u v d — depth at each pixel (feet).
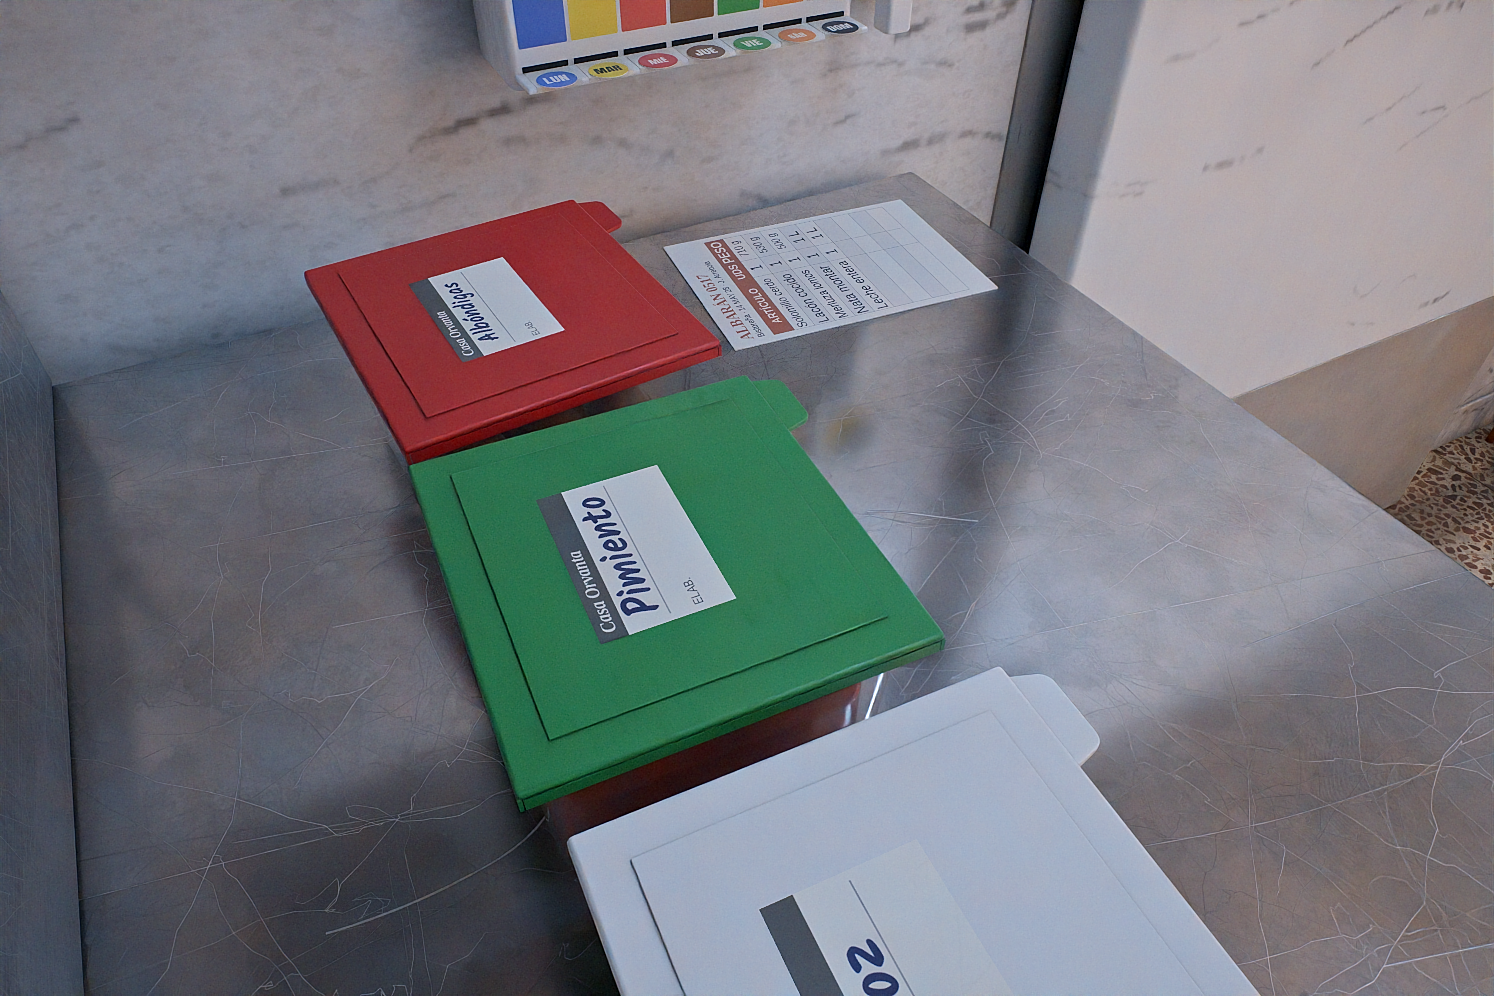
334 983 1.279
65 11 1.846
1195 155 3.171
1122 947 0.973
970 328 2.345
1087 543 1.848
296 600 1.738
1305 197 3.596
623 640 1.240
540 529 1.377
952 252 2.583
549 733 1.144
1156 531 1.871
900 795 1.090
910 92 2.846
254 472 1.973
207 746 1.528
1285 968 1.299
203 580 1.769
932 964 0.960
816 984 0.946
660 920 0.990
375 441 2.042
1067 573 1.794
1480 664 1.653
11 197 1.987
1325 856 1.410
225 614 1.714
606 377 1.632
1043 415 2.116
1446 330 4.825
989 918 0.993
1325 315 4.193
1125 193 3.128
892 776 1.107
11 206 1.997
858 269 2.520
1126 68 2.808
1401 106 3.527
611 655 1.223
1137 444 2.050
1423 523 5.961
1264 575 1.793
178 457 2.003
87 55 1.903
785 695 1.191
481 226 1.983
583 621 1.261
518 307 1.768
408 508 1.903
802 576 1.318
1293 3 2.953
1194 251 3.484
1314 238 3.790
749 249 2.587
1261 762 1.519
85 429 2.064
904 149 2.962
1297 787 1.489
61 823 1.377
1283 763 1.518
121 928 1.326
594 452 1.492
